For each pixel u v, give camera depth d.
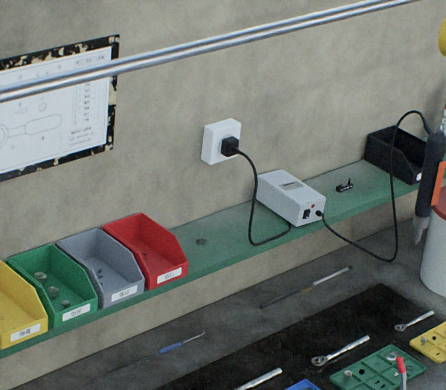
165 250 2.488
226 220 2.675
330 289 2.973
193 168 2.578
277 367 2.667
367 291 2.985
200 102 2.492
